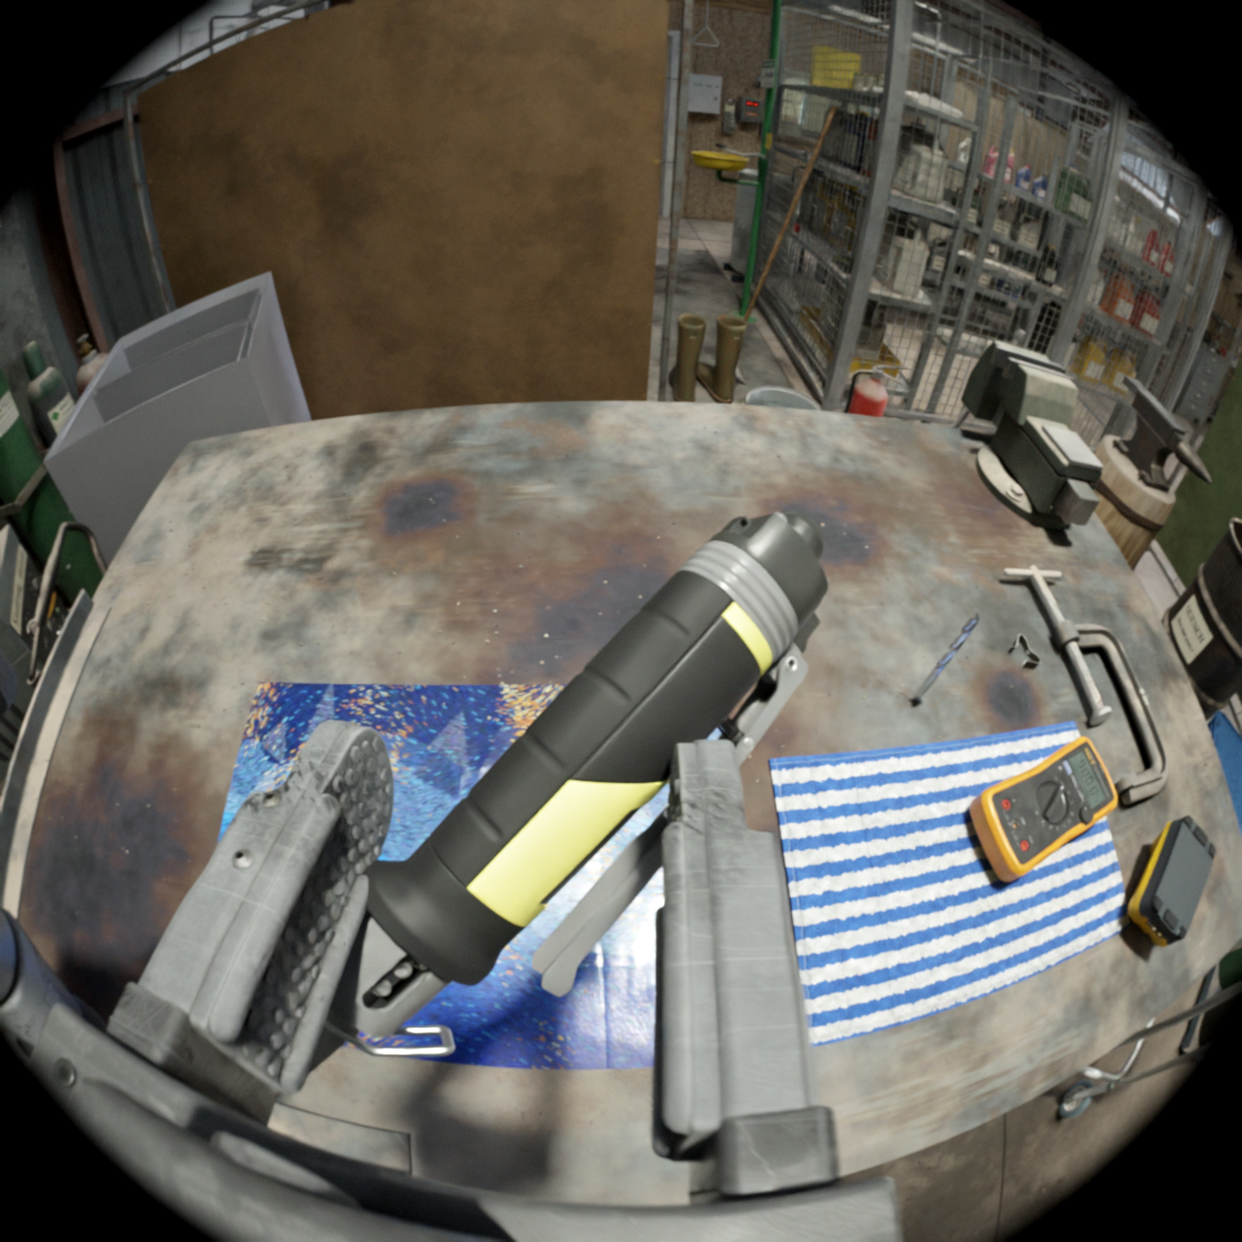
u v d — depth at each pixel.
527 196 1.349
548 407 0.783
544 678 0.512
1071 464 0.583
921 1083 0.286
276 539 0.618
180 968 0.052
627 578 0.586
